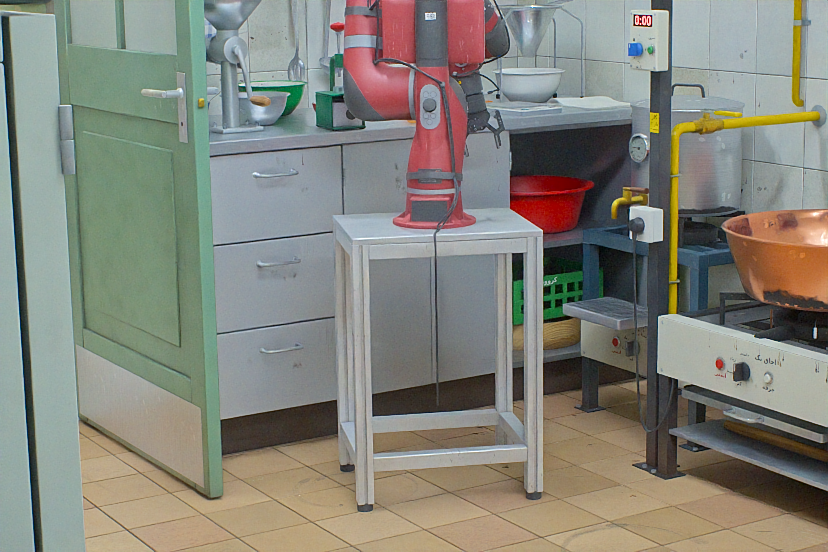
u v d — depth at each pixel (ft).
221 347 14.725
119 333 15.237
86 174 15.419
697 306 14.830
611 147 17.514
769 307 14.542
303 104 17.171
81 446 15.510
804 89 15.112
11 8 28.694
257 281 14.807
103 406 15.701
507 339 14.633
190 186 13.467
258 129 15.073
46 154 3.960
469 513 13.513
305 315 15.117
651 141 14.073
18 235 3.991
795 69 15.037
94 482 14.457
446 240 13.248
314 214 14.999
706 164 15.098
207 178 13.408
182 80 13.326
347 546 12.819
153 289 14.404
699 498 13.780
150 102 13.949
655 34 13.663
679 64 16.535
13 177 3.972
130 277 14.812
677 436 15.509
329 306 15.233
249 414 14.980
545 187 17.815
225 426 15.131
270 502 13.863
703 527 13.093
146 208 14.323
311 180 14.928
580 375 17.189
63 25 15.423
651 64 13.750
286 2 16.885
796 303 13.092
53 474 4.099
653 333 14.349
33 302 4.002
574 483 14.217
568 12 17.247
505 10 17.063
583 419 16.119
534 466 13.767
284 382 15.114
